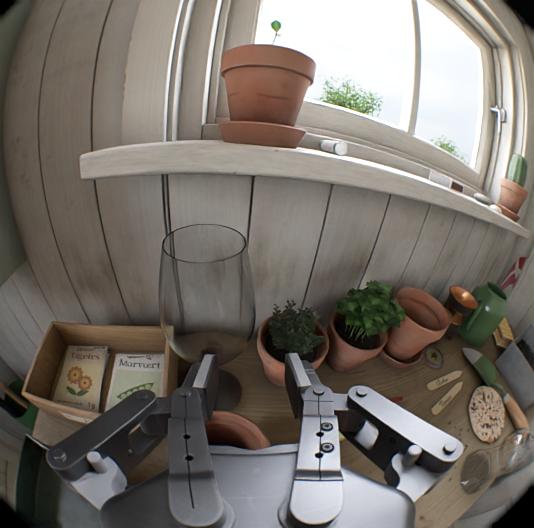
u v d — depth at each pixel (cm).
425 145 31.2
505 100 19.8
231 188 23.3
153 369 25.5
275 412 24.0
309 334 22.8
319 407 7.1
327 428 5.3
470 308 29.4
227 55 12.3
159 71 14.5
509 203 25.6
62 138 15.9
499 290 30.5
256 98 13.8
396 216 28.0
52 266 24.0
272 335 25.6
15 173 15.4
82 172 12.3
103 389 21.4
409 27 18.4
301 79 13.4
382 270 33.2
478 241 34.7
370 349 24.2
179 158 13.4
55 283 25.6
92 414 14.4
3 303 25.4
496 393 18.8
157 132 17.9
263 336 27.5
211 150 13.5
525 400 12.4
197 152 13.4
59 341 23.3
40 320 29.2
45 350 19.2
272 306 33.5
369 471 15.6
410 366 29.9
